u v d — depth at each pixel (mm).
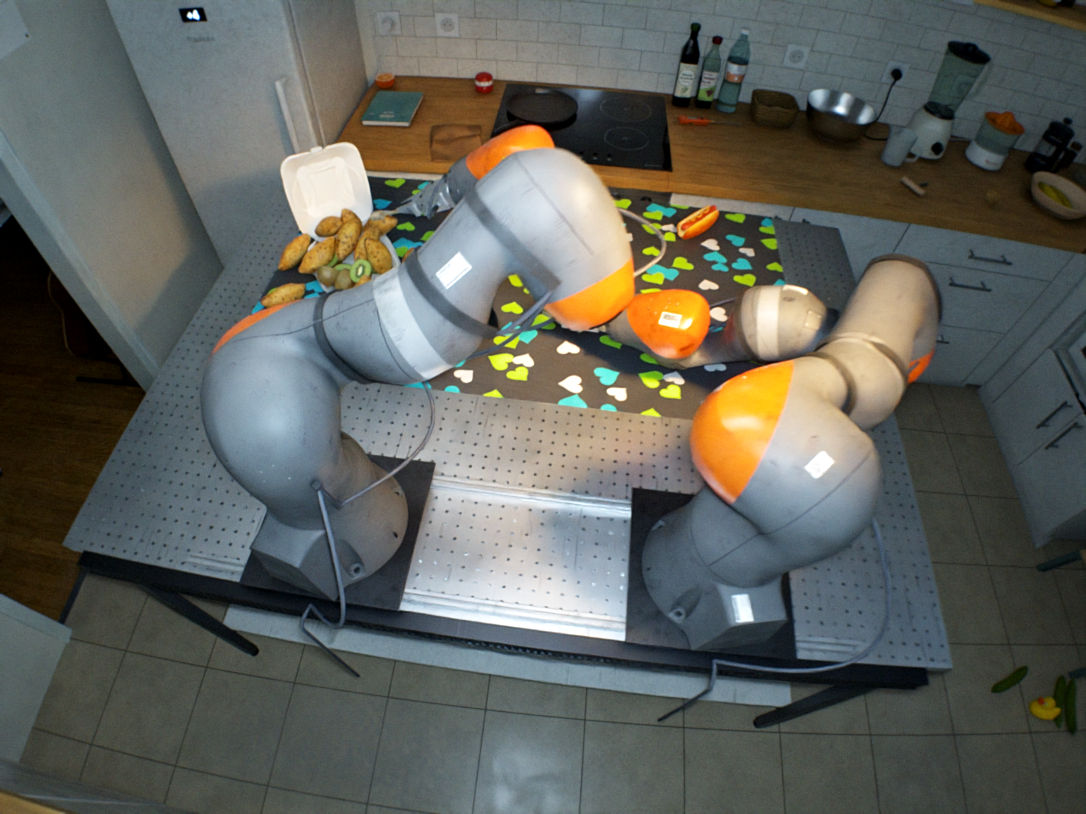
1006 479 2200
